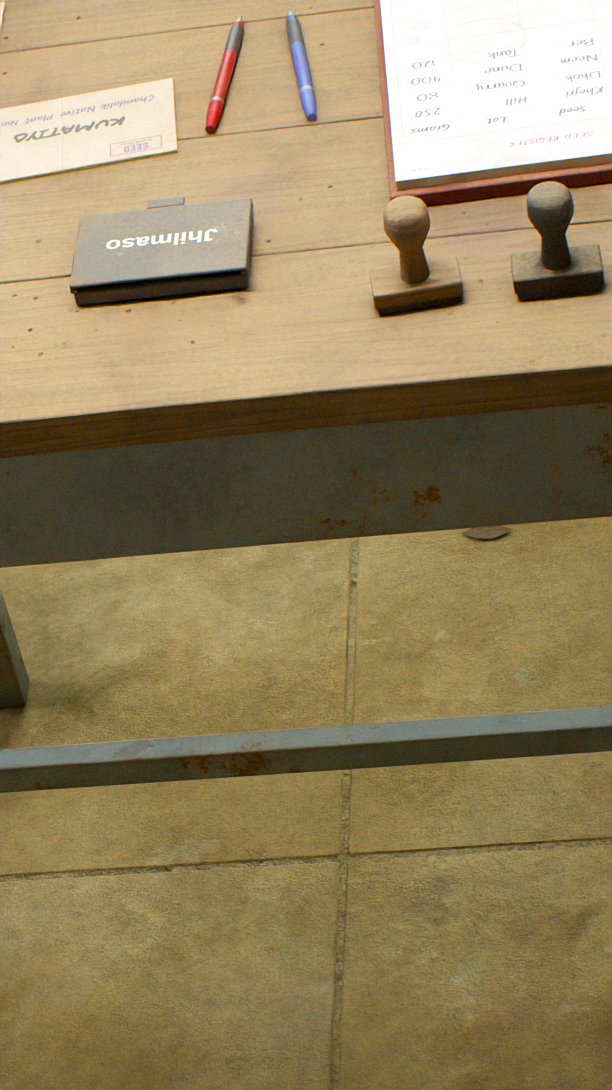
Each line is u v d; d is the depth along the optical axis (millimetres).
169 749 2203
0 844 2407
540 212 1523
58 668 2548
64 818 2411
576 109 1659
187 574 2598
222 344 1603
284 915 2275
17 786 2245
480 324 1562
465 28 1751
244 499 1667
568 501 1635
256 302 1624
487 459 1619
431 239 1630
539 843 2266
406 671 2441
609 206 1614
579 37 1715
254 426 1579
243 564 2590
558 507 1640
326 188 1691
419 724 2159
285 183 1705
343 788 2362
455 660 2436
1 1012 2272
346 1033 2173
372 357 1563
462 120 1677
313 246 1651
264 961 2245
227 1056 2185
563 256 1550
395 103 1706
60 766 2221
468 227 1630
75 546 1713
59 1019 2252
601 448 1601
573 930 2192
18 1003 2274
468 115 1679
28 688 2538
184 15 1877
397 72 1731
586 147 1628
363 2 1837
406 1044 2151
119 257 1657
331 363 1568
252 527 1683
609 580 2462
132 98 1810
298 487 1654
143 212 1685
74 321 1652
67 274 1689
